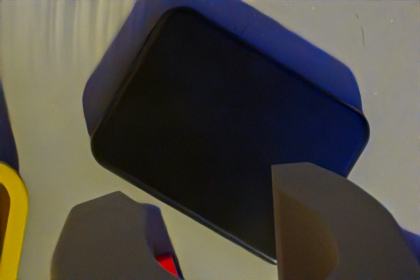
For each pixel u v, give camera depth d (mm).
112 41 318
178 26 308
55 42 316
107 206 204
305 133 316
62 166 321
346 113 317
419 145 333
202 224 318
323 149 317
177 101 310
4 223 316
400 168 333
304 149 316
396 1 327
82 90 319
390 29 328
